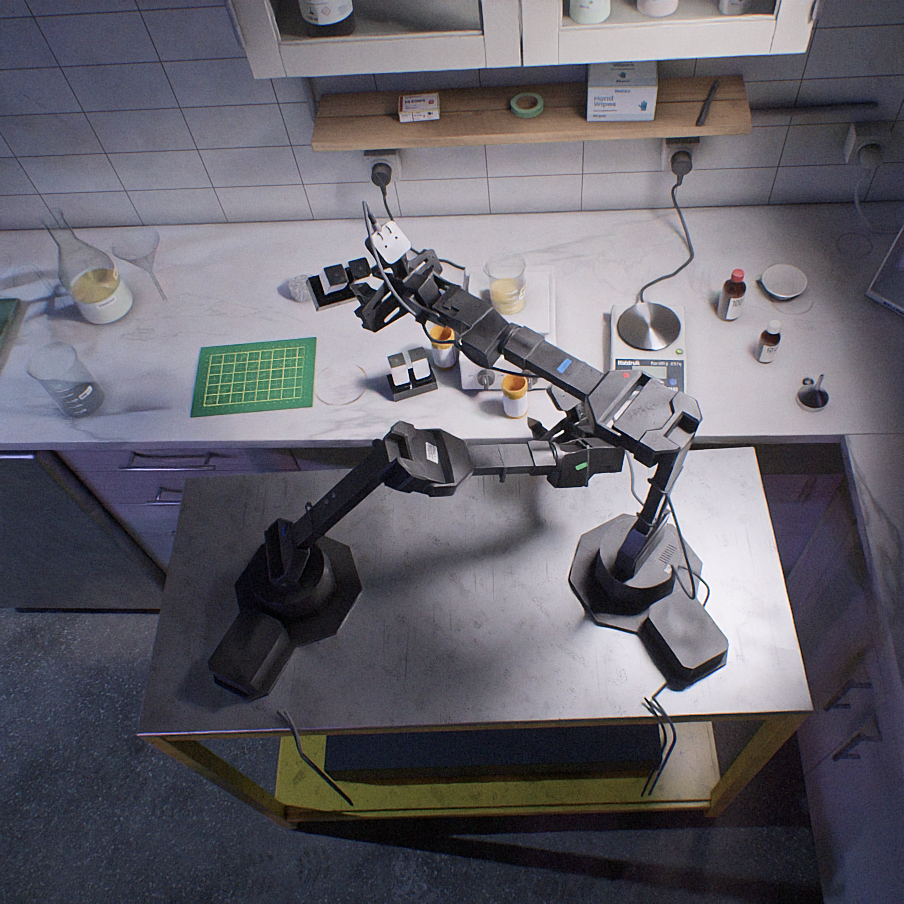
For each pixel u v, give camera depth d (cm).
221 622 143.4
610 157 177.2
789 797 205.6
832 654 173.3
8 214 197.3
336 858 206.4
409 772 195.5
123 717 229.2
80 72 165.5
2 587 231.3
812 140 171.8
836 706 163.3
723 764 210.8
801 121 168.2
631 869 200.1
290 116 172.0
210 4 153.0
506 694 133.1
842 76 159.8
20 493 185.5
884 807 146.9
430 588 143.7
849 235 179.2
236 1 118.1
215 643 141.5
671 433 105.5
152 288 187.2
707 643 129.4
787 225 182.1
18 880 209.5
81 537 202.9
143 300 185.5
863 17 150.1
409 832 208.2
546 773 198.4
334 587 142.9
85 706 231.6
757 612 136.9
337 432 162.8
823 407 156.0
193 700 136.6
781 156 175.3
